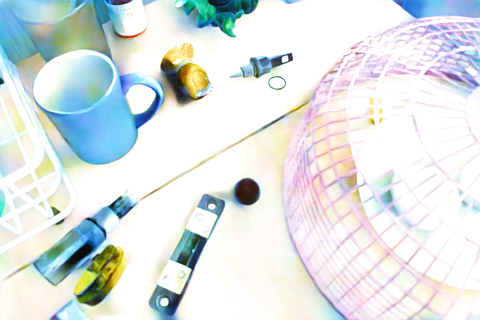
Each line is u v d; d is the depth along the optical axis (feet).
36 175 1.362
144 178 1.351
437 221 1.156
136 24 1.644
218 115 1.486
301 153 1.146
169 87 1.560
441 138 1.391
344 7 1.802
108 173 1.363
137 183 1.341
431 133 1.398
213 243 1.231
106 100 1.140
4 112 1.508
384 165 1.332
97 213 1.212
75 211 1.290
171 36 1.712
